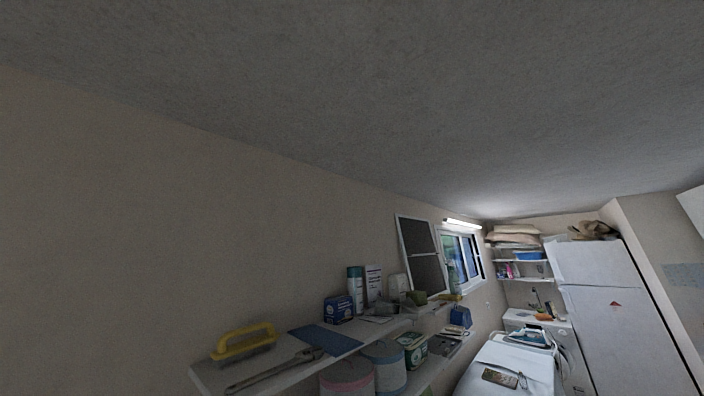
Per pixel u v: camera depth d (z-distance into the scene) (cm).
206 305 53.6
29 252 37.7
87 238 42.8
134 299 45.1
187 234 54.8
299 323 69.9
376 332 63.6
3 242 36.1
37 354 35.6
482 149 84.8
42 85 44.0
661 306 173.2
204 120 60.3
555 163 102.4
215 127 63.7
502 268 292.3
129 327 43.6
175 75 45.2
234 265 60.7
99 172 46.5
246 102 53.9
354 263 96.4
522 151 88.0
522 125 69.0
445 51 42.1
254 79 47.0
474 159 94.1
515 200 181.5
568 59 45.0
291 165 85.6
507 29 38.3
